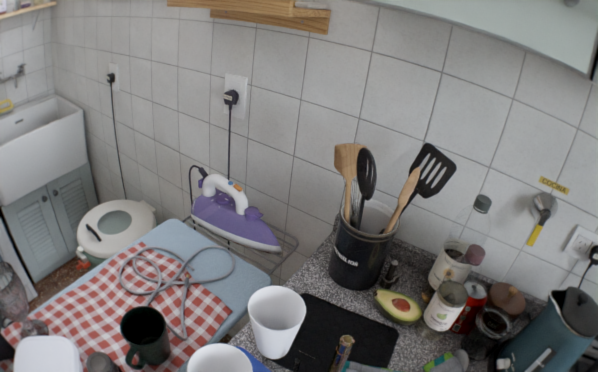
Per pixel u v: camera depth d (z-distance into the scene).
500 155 0.606
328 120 0.780
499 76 0.547
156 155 1.203
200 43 0.877
